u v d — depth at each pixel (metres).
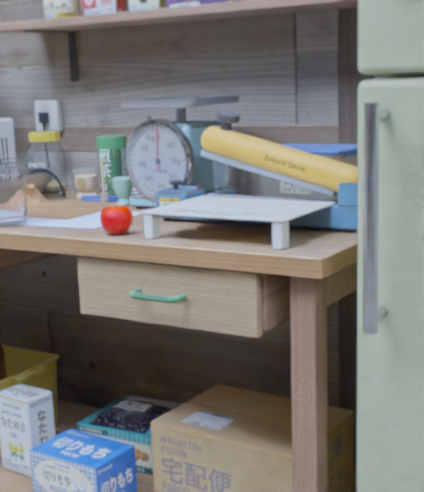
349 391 2.149
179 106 1.888
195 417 1.944
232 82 2.149
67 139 2.470
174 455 1.915
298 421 1.547
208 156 1.783
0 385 2.251
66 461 1.961
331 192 1.652
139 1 2.099
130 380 2.535
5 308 2.758
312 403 1.523
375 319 1.326
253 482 1.805
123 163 2.276
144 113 2.311
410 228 1.323
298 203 1.663
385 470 1.433
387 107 1.303
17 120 2.561
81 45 2.376
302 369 1.520
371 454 1.440
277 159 1.687
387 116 1.297
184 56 2.209
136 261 1.652
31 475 2.147
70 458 1.968
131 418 2.166
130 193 2.110
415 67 1.269
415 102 1.278
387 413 1.409
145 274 1.644
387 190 1.330
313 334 1.493
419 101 1.275
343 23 1.961
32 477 2.041
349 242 1.543
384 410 1.411
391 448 1.418
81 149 2.450
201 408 1.995
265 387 2.280
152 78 2.274
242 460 1.810
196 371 2.397
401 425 1.400
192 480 1.900
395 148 1.309
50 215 1.988
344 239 1.575
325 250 1.484
